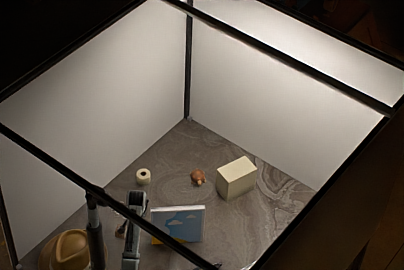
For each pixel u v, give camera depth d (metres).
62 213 3.134
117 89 3.024
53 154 2.875
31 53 5.021
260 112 3.276
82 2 5.424
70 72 2.715
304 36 2.862
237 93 3.300
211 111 3.491
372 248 4.038
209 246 3.117
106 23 2.724
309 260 2.446
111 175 3.319
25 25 5.220
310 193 3.332
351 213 2.630
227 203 3.276
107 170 3.269
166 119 3.490
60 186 3.023
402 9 5.509
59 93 2.721
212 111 3.486
